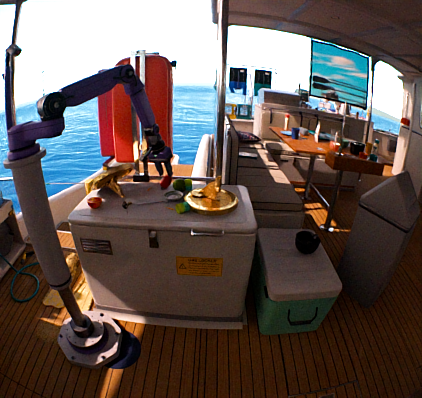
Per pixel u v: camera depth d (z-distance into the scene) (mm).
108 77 681
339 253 1825
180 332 1209
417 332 985
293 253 1261
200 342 1161
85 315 1045
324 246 1917
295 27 2298
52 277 788
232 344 1147
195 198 1158
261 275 1252
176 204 1070
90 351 956
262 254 1268
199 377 967
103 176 1091
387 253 1109
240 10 1964
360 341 1062
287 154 2816
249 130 4789
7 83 604
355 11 1247
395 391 687
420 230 2109
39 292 1314
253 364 1031
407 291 1338
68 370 882
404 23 1007
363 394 749
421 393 489
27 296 1256
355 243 1313
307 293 1014
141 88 816
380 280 1162
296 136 2031
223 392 892
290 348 1102
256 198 1595
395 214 1037
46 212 712
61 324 1135
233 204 1119
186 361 1047
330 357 1011
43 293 1315
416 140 2842
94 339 985
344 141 1901
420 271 1506
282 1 1519
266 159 2375
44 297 1271
